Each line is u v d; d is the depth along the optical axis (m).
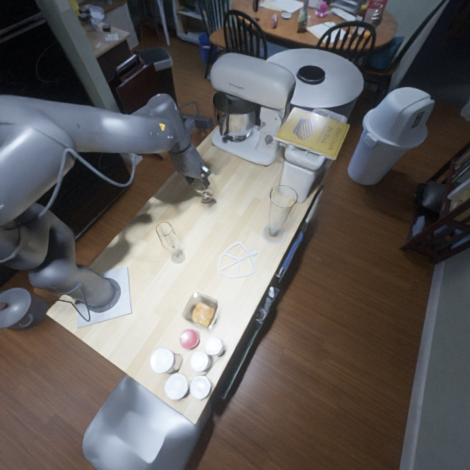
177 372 0.758
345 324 1.718
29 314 1.569
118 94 1.851
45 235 0.543
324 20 2.258
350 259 1.955
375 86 3.001
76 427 1.425
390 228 2.098
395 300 1.804
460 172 1.710
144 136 0.515
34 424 1.431
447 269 1.795
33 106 0.387
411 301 1.802
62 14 1.407
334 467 1.359
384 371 1.583
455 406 1.238
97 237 2.017
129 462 0.865
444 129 2.709
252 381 1.545
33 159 0.354
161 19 3.475
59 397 1.492
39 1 1.396
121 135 0.491
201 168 0.760
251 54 2.041
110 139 0.490
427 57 3.405
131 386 0.975
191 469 1.345
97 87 1.746
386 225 2.112
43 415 1.451
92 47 1.778
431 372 1.478
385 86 2.663
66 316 0.833
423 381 1.493
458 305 1.529
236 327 0.824
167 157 2.458
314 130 0.922
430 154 2.526
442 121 2.773
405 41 2.588
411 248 1.927
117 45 1.867
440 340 1.530
